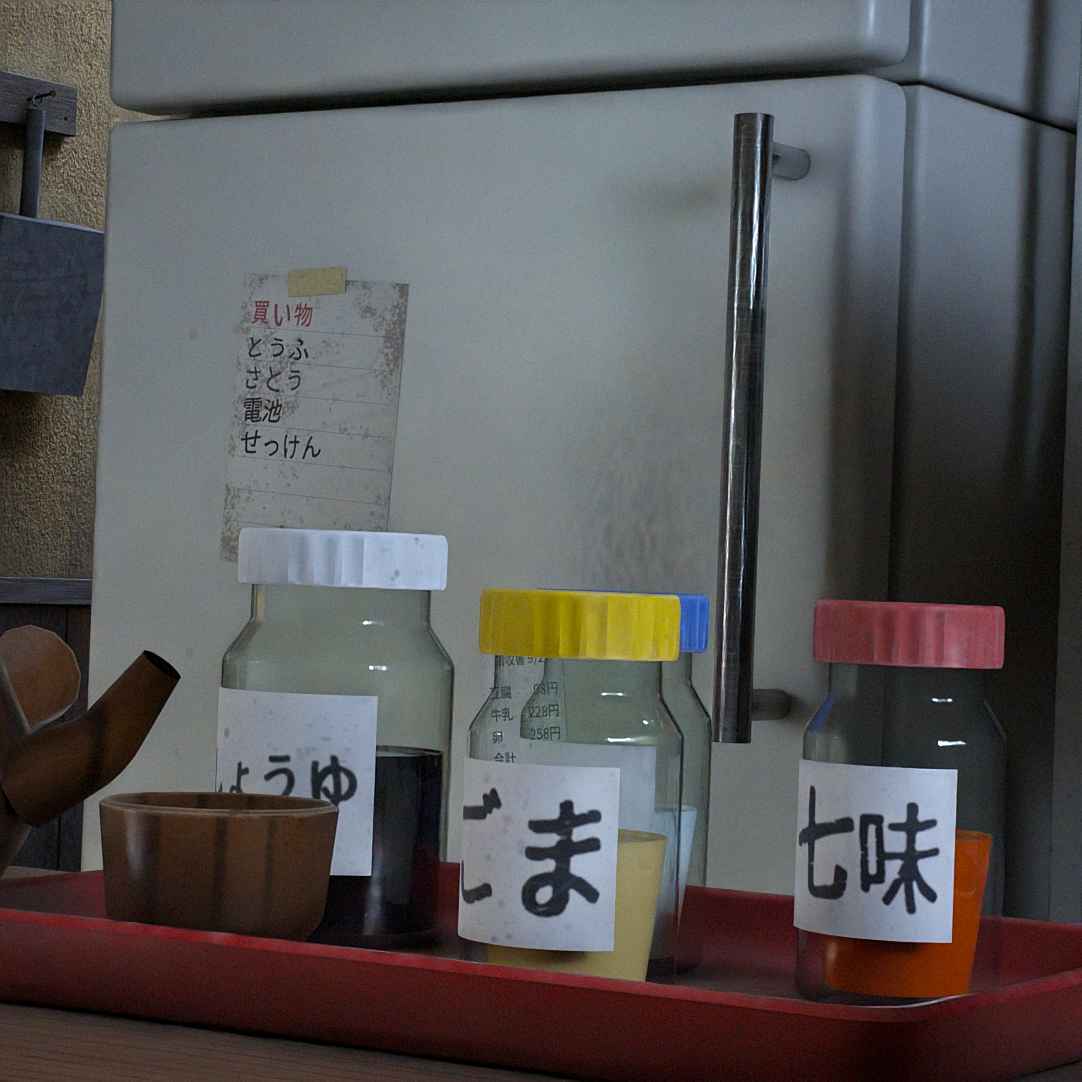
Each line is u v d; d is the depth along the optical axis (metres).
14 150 3.818
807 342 1.742
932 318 1.793
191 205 1.998
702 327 1.781
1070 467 1.836
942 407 1.807
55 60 3.874
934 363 1.797
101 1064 0.582
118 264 2.032
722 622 1.699
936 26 1.786
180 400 2.000
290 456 1.947
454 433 1.878
